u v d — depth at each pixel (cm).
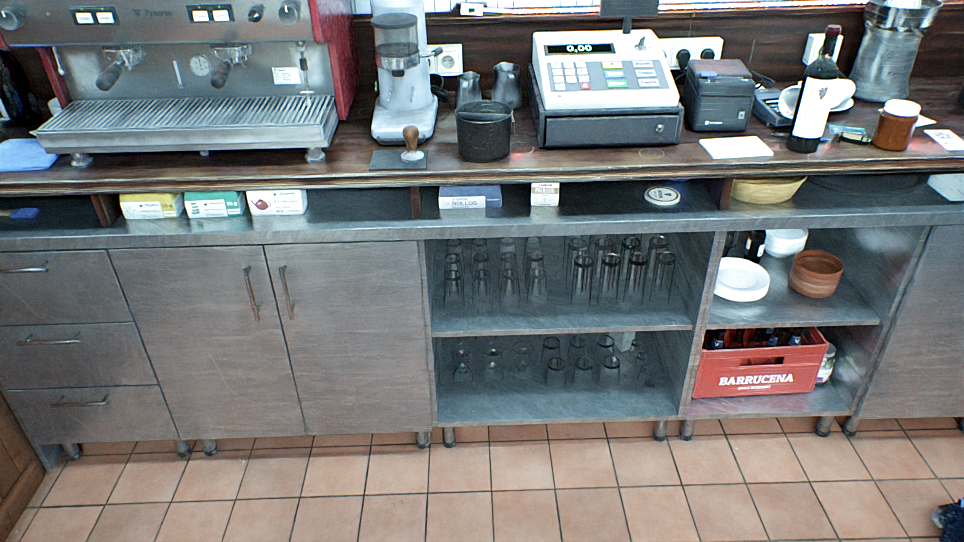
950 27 204.5
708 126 180.5
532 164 168.4
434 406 214.5
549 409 222.4
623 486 215.7
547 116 181.7
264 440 233.8
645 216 177.0
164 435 216.0
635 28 202.2
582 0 199.3
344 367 201.7
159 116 167.0
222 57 159.7
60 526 207.8
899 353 203.7
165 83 175.7
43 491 218.5
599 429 235.0
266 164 171.0
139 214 179.8
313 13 150.5
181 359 198.4
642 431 234.0
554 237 242.5
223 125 161.7
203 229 175.7
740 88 174.3
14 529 207.4
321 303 188.2
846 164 167.8
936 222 177.8
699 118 179.4
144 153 177.6
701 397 225.7
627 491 214.0
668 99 170.4
